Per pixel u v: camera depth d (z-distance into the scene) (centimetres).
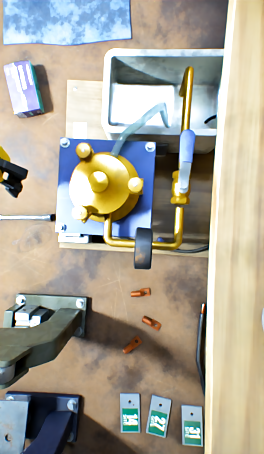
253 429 22.2
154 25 65.5
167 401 63.6
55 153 66.3
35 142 66.6
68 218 47.1
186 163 40.1
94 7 66.2
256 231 22.4
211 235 23.7
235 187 22.5
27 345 45.6
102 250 65.3
